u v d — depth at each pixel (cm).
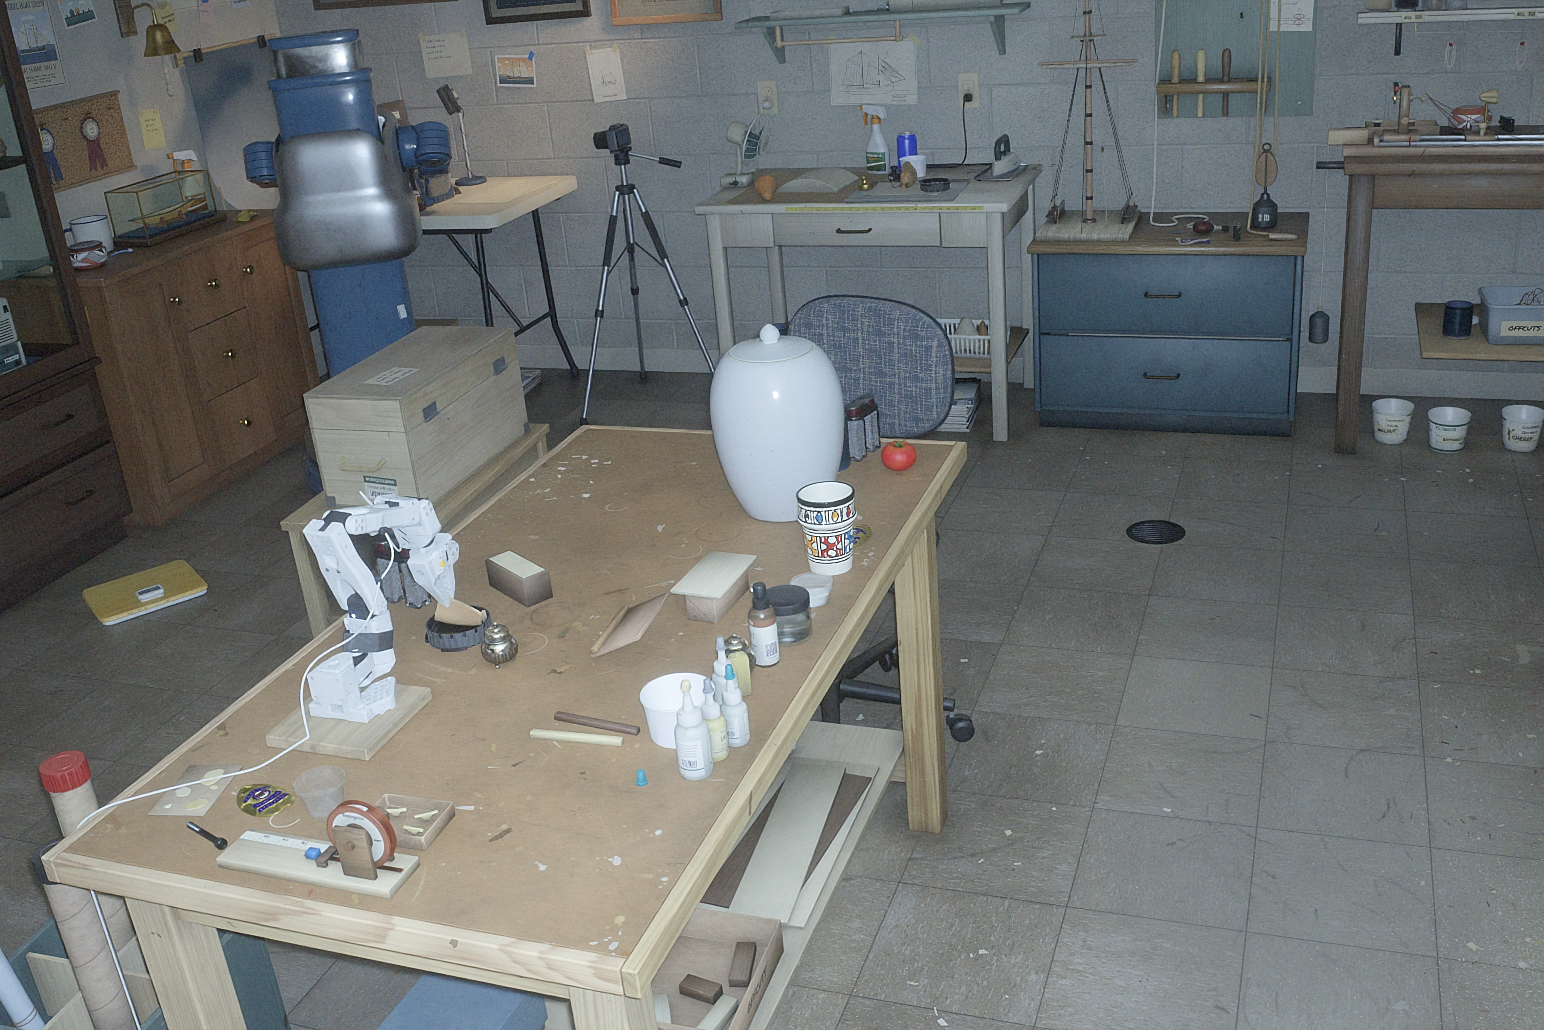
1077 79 470.1
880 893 267.2
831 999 243.0
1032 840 277.7
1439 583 356.1
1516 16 406.8
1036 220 492.8
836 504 210.2
